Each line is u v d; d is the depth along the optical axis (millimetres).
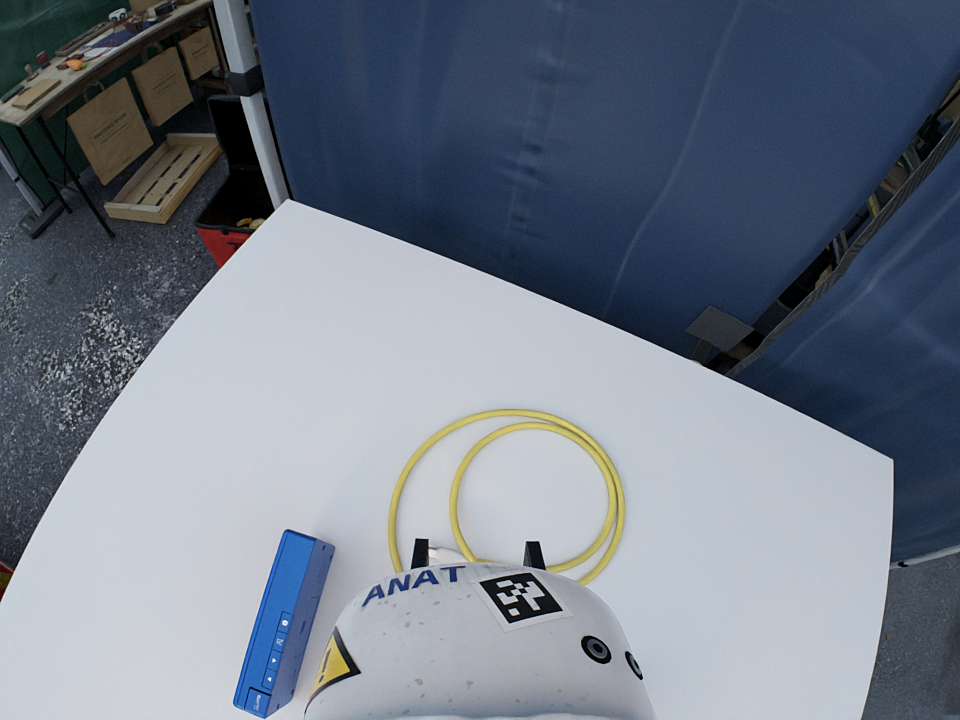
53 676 263
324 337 498
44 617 293
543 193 585
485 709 58
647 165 477
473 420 457
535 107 482
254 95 653
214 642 325
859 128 317
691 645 356
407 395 471
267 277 535
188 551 364
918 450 574
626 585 387
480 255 745
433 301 535
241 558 369
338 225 588
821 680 326
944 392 460
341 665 74
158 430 422
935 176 288
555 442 458
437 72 493
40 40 1221
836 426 650
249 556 371
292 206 603
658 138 445
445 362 495
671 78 384
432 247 778
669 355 524
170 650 312
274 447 429
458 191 649
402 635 77
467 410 468
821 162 368
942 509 631
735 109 375
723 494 438
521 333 522
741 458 461
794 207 425
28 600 297
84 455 393
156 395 442
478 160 585
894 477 657
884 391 524
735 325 603
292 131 675
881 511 429
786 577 390
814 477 452
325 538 389
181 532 372
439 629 77
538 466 443
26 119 1003
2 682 235
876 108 291
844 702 307
